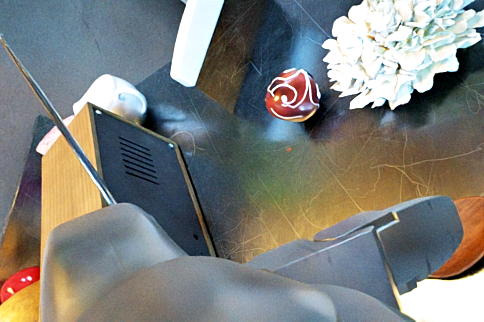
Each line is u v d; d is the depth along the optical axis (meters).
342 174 0.327
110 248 0.109
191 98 0.524
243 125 0.433
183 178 0.456
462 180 0.265
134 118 0.547
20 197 0.659
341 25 0.336
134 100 0.547
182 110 0.528
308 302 0.051
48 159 0.440
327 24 0.400
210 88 0.428
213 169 0.441
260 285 0.055
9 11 0.793
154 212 0.371
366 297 0.060
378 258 0.119
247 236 0.373
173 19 1.165
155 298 0.061
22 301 0.416
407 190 0.286
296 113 0.344
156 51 1.067
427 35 0.286
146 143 0.454
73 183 0.376
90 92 0.587
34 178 0.684
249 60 0.464
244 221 0.382
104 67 0.918
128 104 0.538
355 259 0.118
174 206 0.402
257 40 0.470
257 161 0.399
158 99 0.583
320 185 0.337
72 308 0.094
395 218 0.133
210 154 0.455
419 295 0.258
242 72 0.458
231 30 0.442
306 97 0.341
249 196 0.389
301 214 0.340
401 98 0.292
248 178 0.399
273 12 0.468
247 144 0.418
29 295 0.422
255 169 0.397
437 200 0.143
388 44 0.277
